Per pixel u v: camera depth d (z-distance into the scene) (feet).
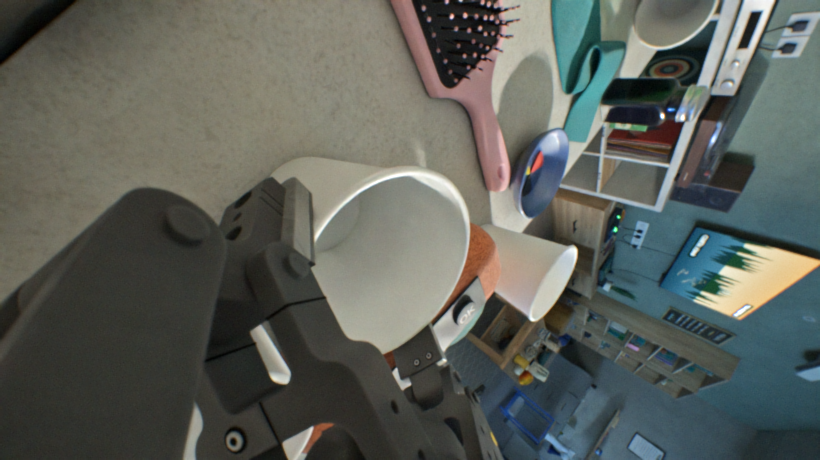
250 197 0.214
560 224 8.054
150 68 0.320
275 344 0.605
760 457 11.094
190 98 0.354
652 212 7.030
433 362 0.376
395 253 0.495
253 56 0.378
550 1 0.715
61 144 0.299
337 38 0.435
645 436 14.259
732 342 8.782
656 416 14.463
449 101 0.636
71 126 0.298
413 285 0.452
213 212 0.426
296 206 0.220
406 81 0.545
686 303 8.901
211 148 0.391
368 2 0.442
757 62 3.668
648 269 8.906
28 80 0.266
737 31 2.891
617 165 6.236
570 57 0.867
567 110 1.016
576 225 7.565
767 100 3.897
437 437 0.214
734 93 3.337
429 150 0.660
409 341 0.413
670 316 10.040
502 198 0.971
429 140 0.647
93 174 0.325
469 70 0.593
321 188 0.288
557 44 0.795
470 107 0.645
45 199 0.307
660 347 10.604
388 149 0.585
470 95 0.614
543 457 15.864
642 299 10.532
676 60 4.009
